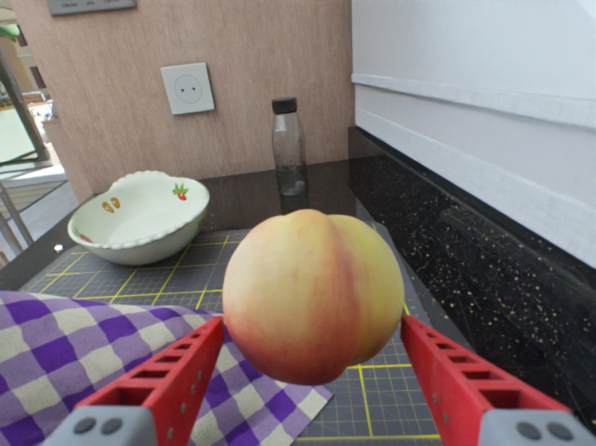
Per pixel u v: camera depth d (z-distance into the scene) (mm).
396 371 232
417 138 403
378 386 223
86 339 186
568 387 212
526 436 67
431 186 361
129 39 564
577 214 205
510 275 256
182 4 550
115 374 182
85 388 177
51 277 394
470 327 264
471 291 301
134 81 595
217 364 216
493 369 92
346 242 123
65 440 70
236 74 609
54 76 577
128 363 187
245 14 567
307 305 110
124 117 622
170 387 89
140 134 639
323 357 111
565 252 227
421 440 190
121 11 545
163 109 623
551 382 216
